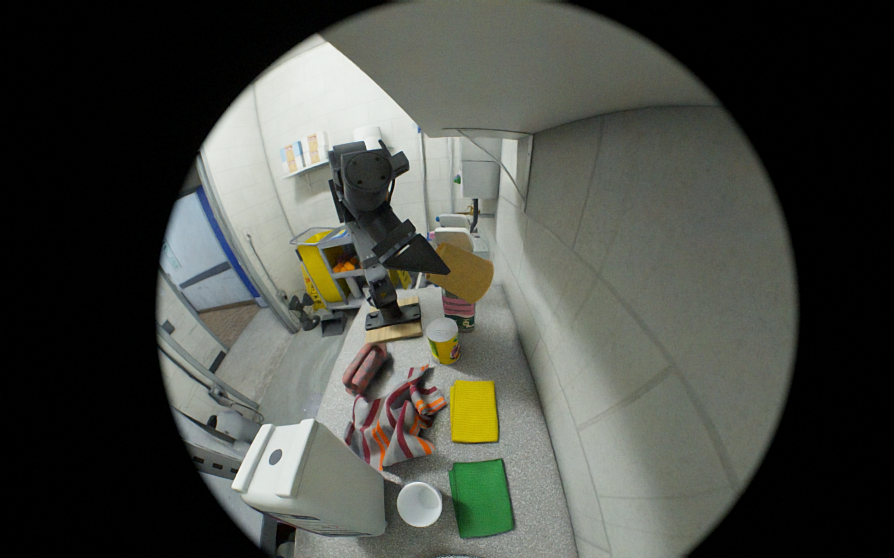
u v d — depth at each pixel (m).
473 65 0.070
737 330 0.052
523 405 0.384
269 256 1.181
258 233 1.003
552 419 0.327
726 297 0.060
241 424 0.564
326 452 0.147
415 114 0.172
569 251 0.257
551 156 0.250
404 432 0.268
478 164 0.563
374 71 0.059
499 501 0.231
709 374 0.070
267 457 0.102
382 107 0.911
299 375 1.229
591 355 0.219
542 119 0.185
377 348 0.421
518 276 0.520
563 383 0.293
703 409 0.069
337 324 1.720
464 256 0.305
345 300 1.675
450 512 0.221
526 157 0.349
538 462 0.290
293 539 0.171
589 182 0.181
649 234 0.119
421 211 1.642
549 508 0.221
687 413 0.082
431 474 0.272
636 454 0.123
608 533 0.114
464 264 0.301
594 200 0.181
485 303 0.643
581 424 0.230
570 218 0.240
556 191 0.262
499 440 0.327
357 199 0.180
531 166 0.334
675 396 0.096
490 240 0.920
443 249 0.326
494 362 0.470
